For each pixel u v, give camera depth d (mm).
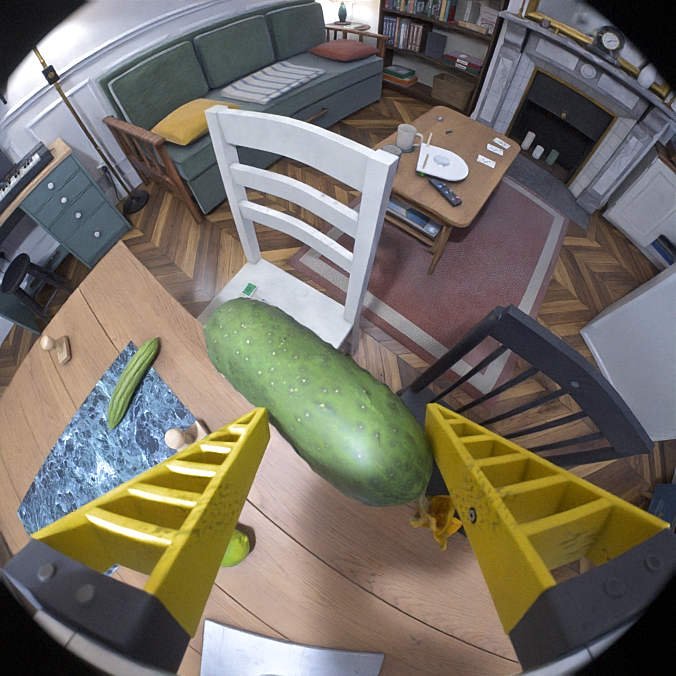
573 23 740
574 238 1506
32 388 442
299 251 1433
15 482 362
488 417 1139
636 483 953
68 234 1173
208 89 1347
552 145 1721
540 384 1182
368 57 1589
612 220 1565
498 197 1596
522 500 58
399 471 92
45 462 387
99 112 1111
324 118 1675
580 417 386
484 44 1413
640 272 1433
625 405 301
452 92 1791
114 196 1598
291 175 1653
